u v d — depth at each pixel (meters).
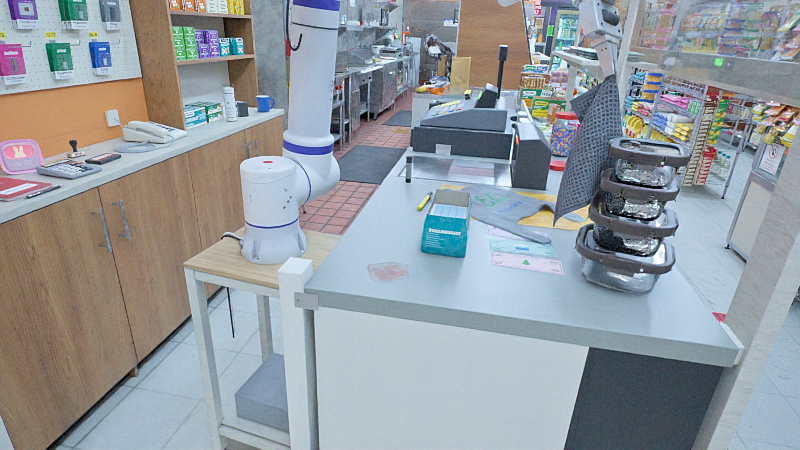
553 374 0.847
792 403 1.967
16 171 1.613
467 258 1.021
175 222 2.070
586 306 0.859
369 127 7.033
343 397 0.971
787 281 0.701
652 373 0.806
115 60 2.086
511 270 0.978
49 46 1.758
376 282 0.910
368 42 8.976
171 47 2.178
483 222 1.218
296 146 1.373
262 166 1.274
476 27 3.750
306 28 1.240
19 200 1.391
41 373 1.486
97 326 1.693
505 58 1.935
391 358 0.907
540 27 18.546
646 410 0.837
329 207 3.875
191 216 2.182
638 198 0.840
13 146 1.599
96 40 1.972
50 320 1.497
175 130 2.213
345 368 0.940
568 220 1.251
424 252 1.035
